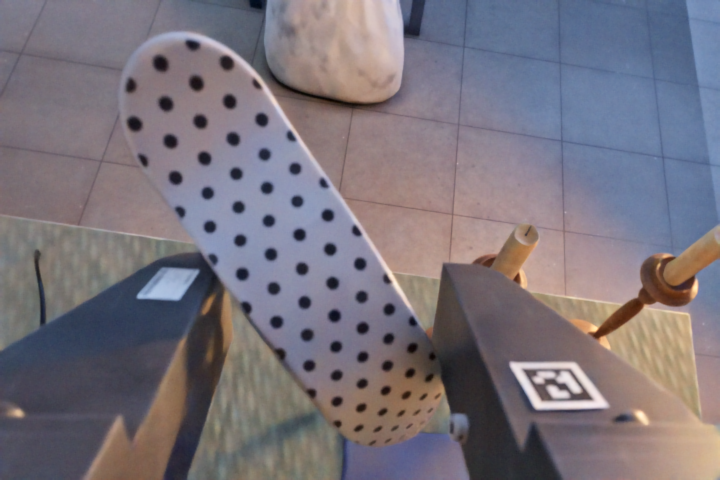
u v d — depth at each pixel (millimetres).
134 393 82
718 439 73
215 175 111
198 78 104
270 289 111
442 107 1615
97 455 62
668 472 67
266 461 415
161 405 84
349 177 1488
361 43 1377
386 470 421
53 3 1601
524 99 1661
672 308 1445
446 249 1438
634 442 71
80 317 100
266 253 110
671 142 1660
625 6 1865
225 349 134
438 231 1456
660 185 1594
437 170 1529
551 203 1529
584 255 1477
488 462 94
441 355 136
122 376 86
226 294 134
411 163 1528
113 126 1467
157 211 1388
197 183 111
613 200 1556
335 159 1505
